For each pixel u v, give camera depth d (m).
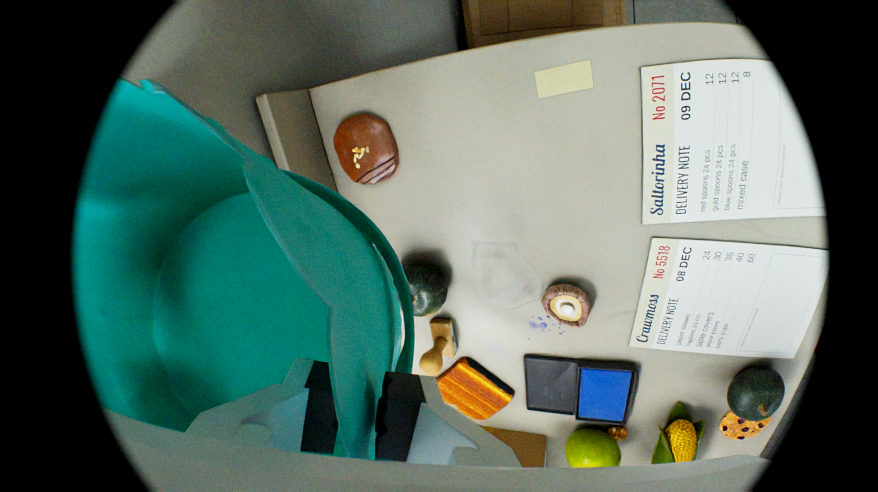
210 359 0.187
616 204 0.325
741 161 0.266
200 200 0.177
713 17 0.800
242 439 0.050
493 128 0.328
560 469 0.053
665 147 0.284
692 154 0.279
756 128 0.249
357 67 0.486
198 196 0.173
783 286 0.301
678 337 0.368
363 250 0.145
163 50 0.224
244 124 0.310
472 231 0.390
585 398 0.443
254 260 0.188
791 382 0.346
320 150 0.390
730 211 0.289
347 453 0.064
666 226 0.319
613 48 0.263
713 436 0.424
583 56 0.273
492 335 0.458
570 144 0.313
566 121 0.304
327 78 0.424
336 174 0.411
